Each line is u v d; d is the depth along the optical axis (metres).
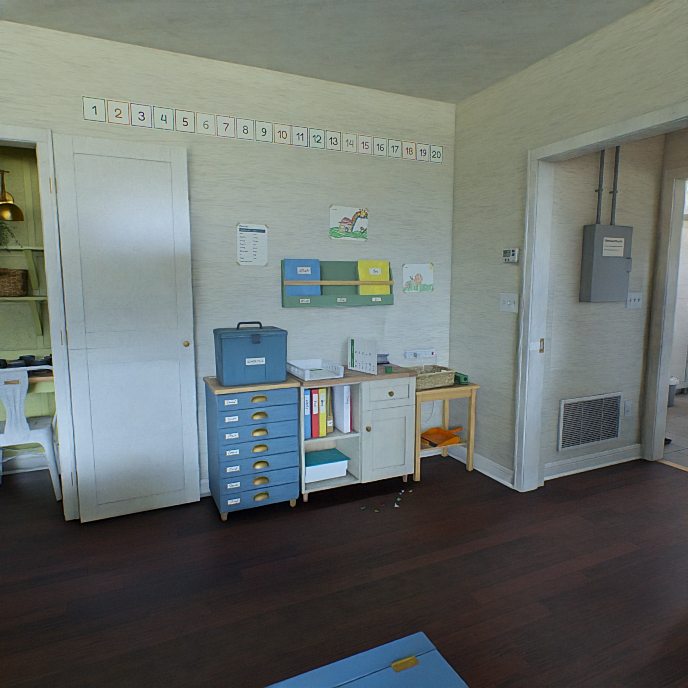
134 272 2.654
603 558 2.361
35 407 3.429
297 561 2.334
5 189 3.213
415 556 2.377
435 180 3.501
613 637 1.839
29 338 3.366
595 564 2.311
